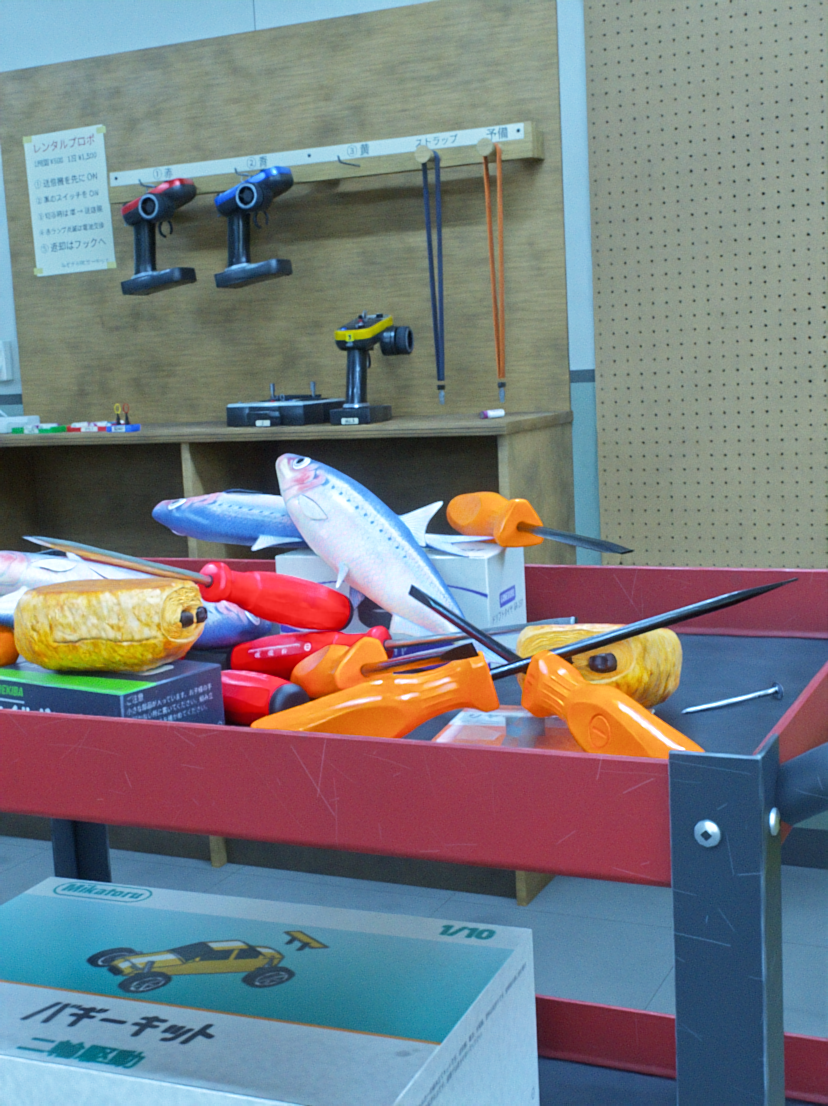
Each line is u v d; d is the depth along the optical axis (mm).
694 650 905
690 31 2520
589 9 2589
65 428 2919
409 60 2755
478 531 915
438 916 2531
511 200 2710
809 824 2660
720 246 2553
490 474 2810
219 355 3030
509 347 2755
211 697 738
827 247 2477
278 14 2874
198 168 2878
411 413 2862
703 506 2634
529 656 687
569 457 2727
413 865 2674
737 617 947
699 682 820
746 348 2560
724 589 948
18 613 723
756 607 941
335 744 580
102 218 3103
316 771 586
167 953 943
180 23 2970
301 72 2855
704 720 739
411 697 675
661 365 2629
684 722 737
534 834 549
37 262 3193
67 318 3181
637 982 2231
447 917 2525
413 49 2749
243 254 2799
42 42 3120
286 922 985
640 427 2662
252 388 3008
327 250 2888
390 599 833
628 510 2696
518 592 923
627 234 2620
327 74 2832
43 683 719
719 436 2603
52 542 696
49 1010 868
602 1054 1035
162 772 619
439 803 564
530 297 2723
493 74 2689
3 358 3261
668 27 2535
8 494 3204
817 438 2531
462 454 2829
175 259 3041
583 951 2355
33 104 3136
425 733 741
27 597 723
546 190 2679
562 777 540
